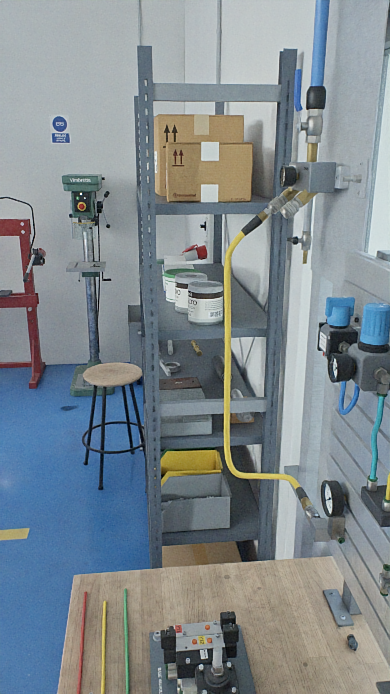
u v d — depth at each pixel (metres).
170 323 1.730
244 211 1.576
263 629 1.066
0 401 4.263
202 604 1.124
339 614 1.094
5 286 4.765
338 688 0.951
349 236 1.056
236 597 1.142
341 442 1.058
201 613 1.102
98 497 3.055
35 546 2.674
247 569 1.219
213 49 2.917
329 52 1.135
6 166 4.475
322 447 1.263
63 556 2.606
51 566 2.543
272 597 1.142
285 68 1.435
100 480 3.114
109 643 1.036
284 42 1.611
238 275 2.419
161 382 2.157
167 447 1.782
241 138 1.847
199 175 1.576
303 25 1.437
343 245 1.087
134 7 4.230
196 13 3.561
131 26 4.266
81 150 4.496
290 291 1.623
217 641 0.934
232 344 2.626
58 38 4.240
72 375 4.774
